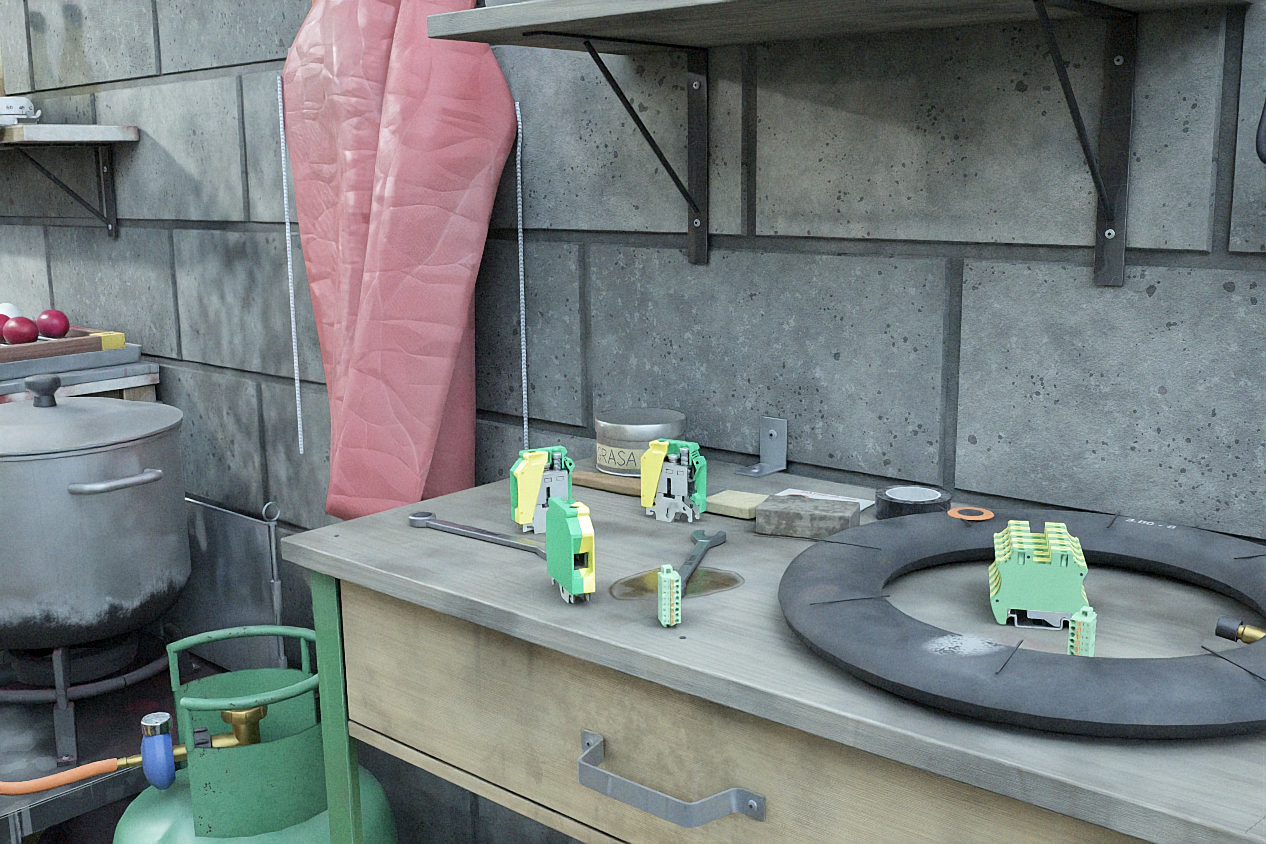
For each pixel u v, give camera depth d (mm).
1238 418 870
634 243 1214
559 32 973
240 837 1220
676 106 1148
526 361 1329
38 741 1451
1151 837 527
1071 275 933
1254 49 825
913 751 599
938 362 1016
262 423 1693
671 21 910
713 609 772
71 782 1236
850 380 1073
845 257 1058
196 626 1674
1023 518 856
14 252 2112
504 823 1479
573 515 771
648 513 974
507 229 1325
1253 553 768
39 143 1755
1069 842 571
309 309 1573
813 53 1047
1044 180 935
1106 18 877
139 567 1425
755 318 1128
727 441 1171
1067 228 929
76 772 1235
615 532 939
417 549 902
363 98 1277
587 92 1216
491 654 821
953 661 613
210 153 1666
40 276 2059
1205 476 891
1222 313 867
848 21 919
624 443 1095
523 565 863
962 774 583
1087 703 575
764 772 684
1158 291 893
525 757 815
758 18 897
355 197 1290
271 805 1225
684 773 724
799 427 1115
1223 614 748
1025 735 594
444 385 1254
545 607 779
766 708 654
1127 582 809
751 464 1163
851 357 1069
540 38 1016
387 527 959
